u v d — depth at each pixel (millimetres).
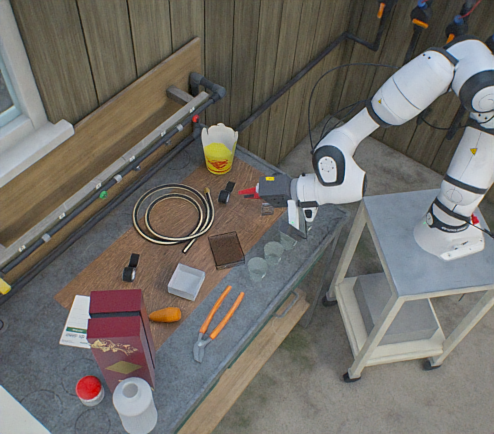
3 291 1263
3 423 1370
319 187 1491
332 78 2946
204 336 1531
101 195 1464
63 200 1581
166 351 1501
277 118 2619
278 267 1670
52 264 1642
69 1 1248
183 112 1639
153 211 1769
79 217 1690
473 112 1263
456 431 2198
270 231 1746
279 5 2049
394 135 3009
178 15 1594
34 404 1404
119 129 1618
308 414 2211
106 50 1430
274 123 2621
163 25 1563
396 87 1289
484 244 1790
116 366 1281
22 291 1586
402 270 1719
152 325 1542
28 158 1357
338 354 2364
